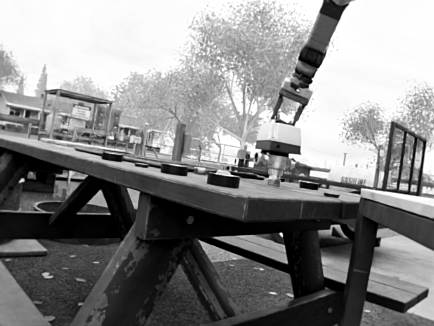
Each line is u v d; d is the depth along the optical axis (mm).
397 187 3594
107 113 7892
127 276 703
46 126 6649
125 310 706
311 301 1136
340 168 10276
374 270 3301
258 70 22746
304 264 1155
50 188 5003
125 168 720
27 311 683
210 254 3107
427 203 399
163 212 701
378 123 39439
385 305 1126
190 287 2237
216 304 965
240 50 24044
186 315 1815
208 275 1040
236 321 903
